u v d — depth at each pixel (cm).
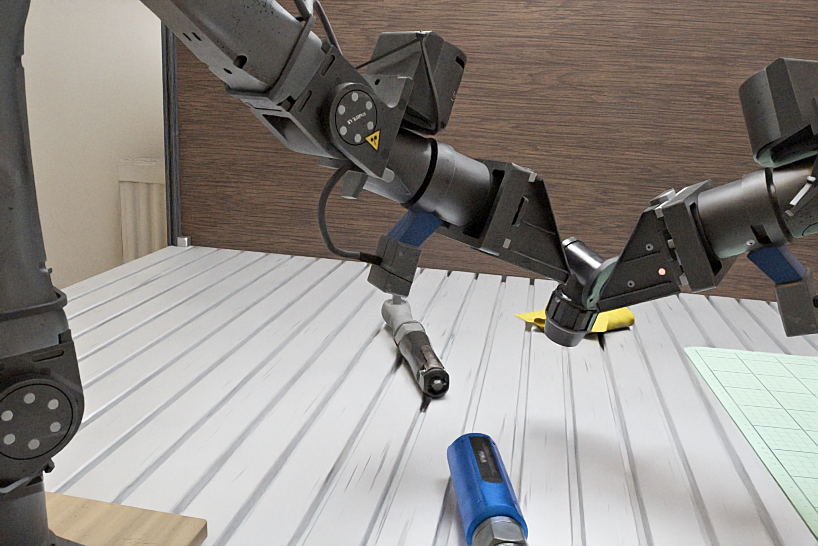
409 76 53.1
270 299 105.4
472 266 127.1
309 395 73.6
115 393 71.6
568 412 75.7
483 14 116.5
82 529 47.3
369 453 62.6
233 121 129.0
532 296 118.8
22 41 34.9
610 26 113.3
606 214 120.6
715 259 56.3
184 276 115.2
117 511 49.6
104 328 89.7
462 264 127.4
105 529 47.5
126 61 160.6
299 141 49.9
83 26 160.2
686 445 67.0
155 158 165.2
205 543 49.2
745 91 55.0
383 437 65.6
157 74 160.2
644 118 115.7
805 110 50.4
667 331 103.6
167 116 129.3
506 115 119.7
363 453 62.6
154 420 66.4
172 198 132.8
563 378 81.9
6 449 37.3
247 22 42.8
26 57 164.3
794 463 64.0
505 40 116.9
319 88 47.2
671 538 52.5
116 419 66.2
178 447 63.6
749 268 118.3
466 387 77.8
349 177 56.5
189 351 85.4
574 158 119.3
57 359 39.1
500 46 117.2
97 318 93.2
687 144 115.4
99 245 173.0
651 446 66.5
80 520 48.3
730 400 77.2
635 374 83.9
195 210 134.6
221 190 132.6
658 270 58.2
